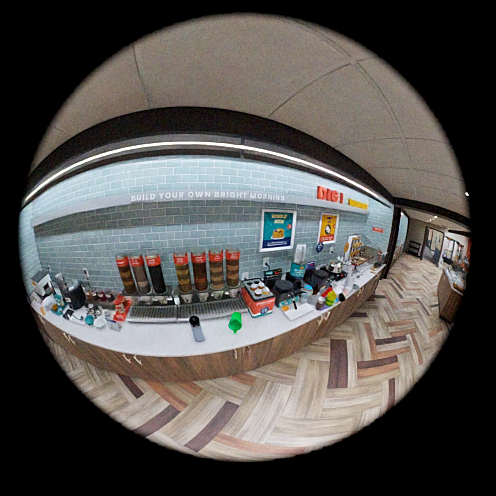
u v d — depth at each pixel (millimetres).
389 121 230
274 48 113
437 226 2321
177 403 559
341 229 2142
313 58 117
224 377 1063
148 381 711
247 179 1363
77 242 779
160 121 430
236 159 1271
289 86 307
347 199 2048
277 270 1663
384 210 2051
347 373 824
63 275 661
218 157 1206
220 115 523
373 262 2104
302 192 1641
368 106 233
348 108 321
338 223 2068
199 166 1170
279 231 1634
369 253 2211
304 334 1243
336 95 271
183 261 1031
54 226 519
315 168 860
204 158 1164
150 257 920
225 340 908
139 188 1010
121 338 633
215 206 1321
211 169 1216
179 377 810
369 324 1531
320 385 802
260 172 1391
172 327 953
